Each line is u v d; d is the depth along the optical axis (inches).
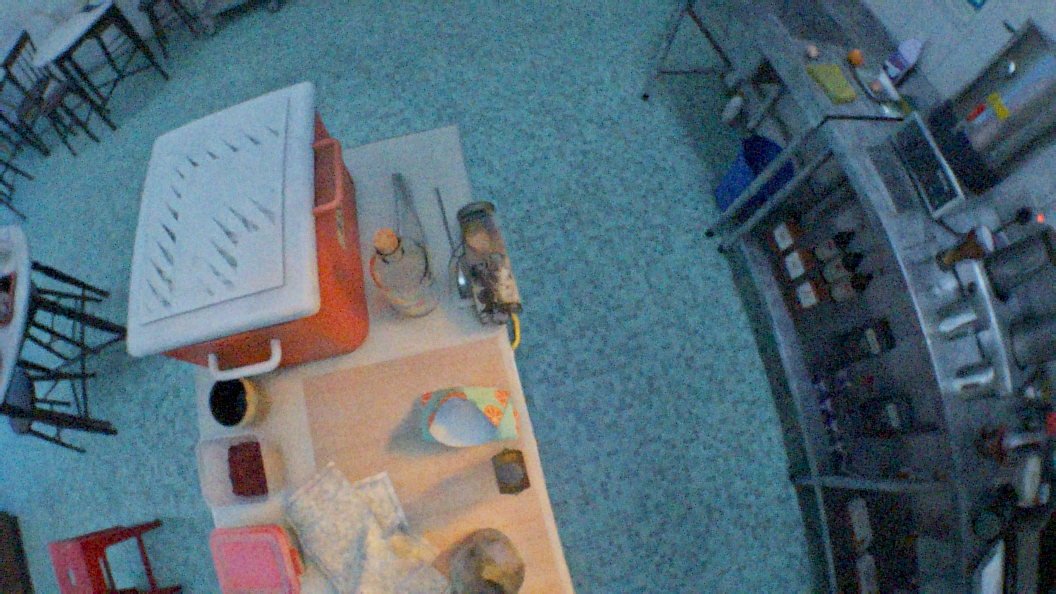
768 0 53.60
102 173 66.17
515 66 77.94
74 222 61.86
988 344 27.77
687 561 51.62
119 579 41.24
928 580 25.99
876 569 43.60
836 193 60.01
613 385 59.53
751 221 56.40
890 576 43.00
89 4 47.96
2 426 44.62
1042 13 15.05
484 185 68.49
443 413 22.85
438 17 82.43
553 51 80.13
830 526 46.25
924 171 32.60
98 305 56.85
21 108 52.63
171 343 14.66
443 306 25.22
